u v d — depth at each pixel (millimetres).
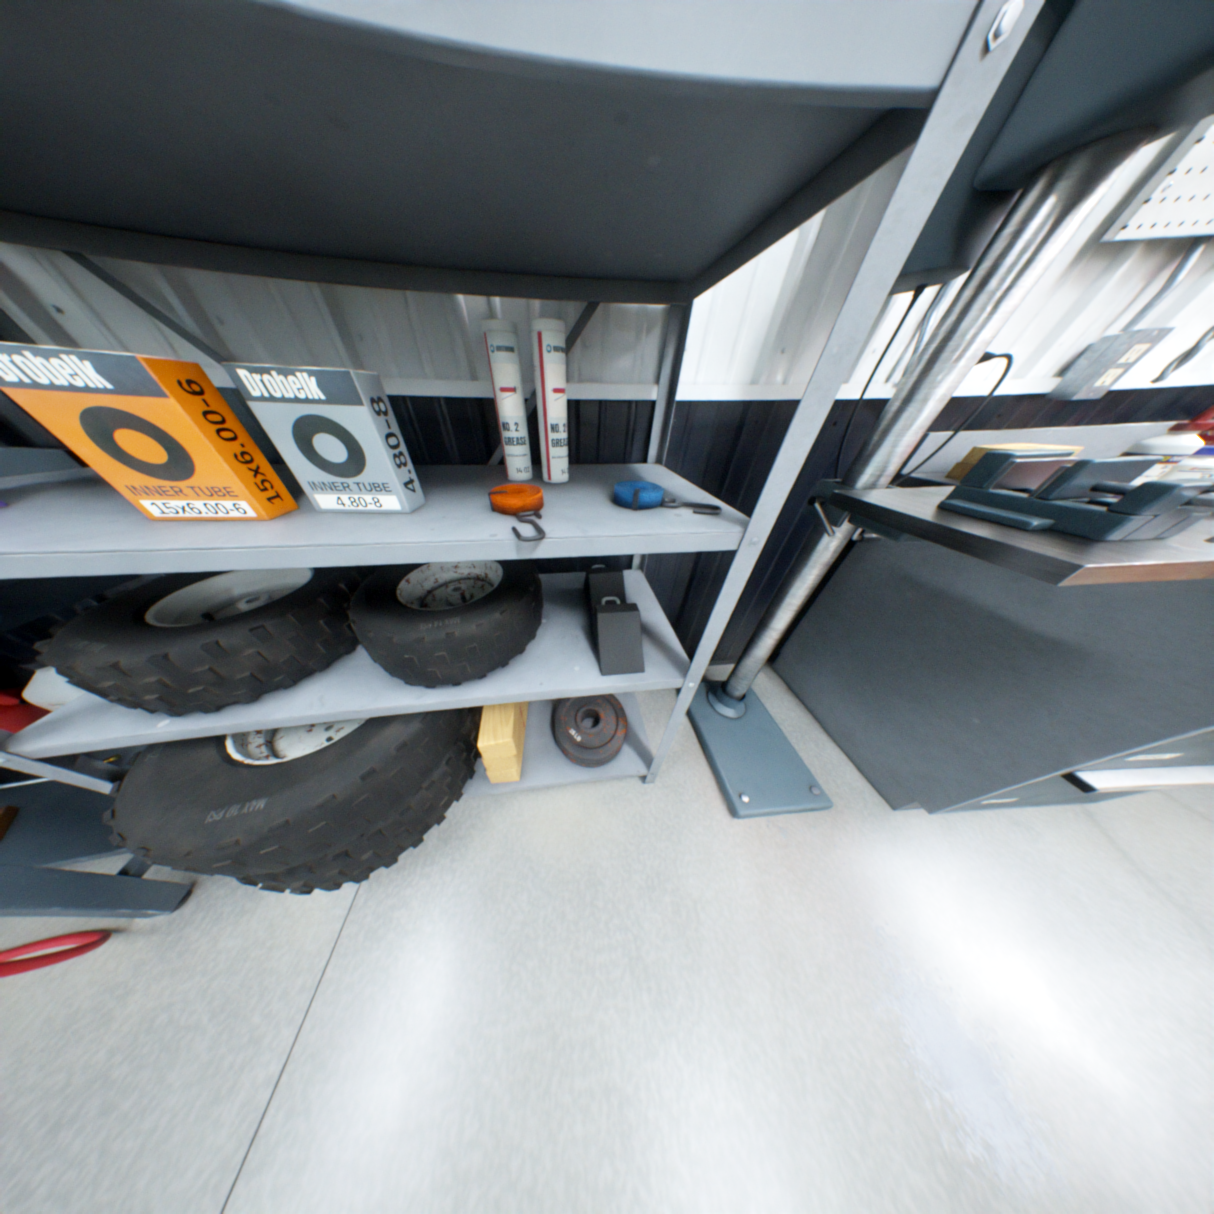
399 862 764
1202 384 774
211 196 339
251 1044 576
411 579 607
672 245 392
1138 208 538
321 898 716
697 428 691
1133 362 660
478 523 360
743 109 218
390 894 718
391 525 350
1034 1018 617
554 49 158
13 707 788
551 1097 530
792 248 527
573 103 213
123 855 795
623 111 218
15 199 393
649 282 505
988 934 696
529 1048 563
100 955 669
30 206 404
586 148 247
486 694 523
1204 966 692
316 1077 549
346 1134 513
